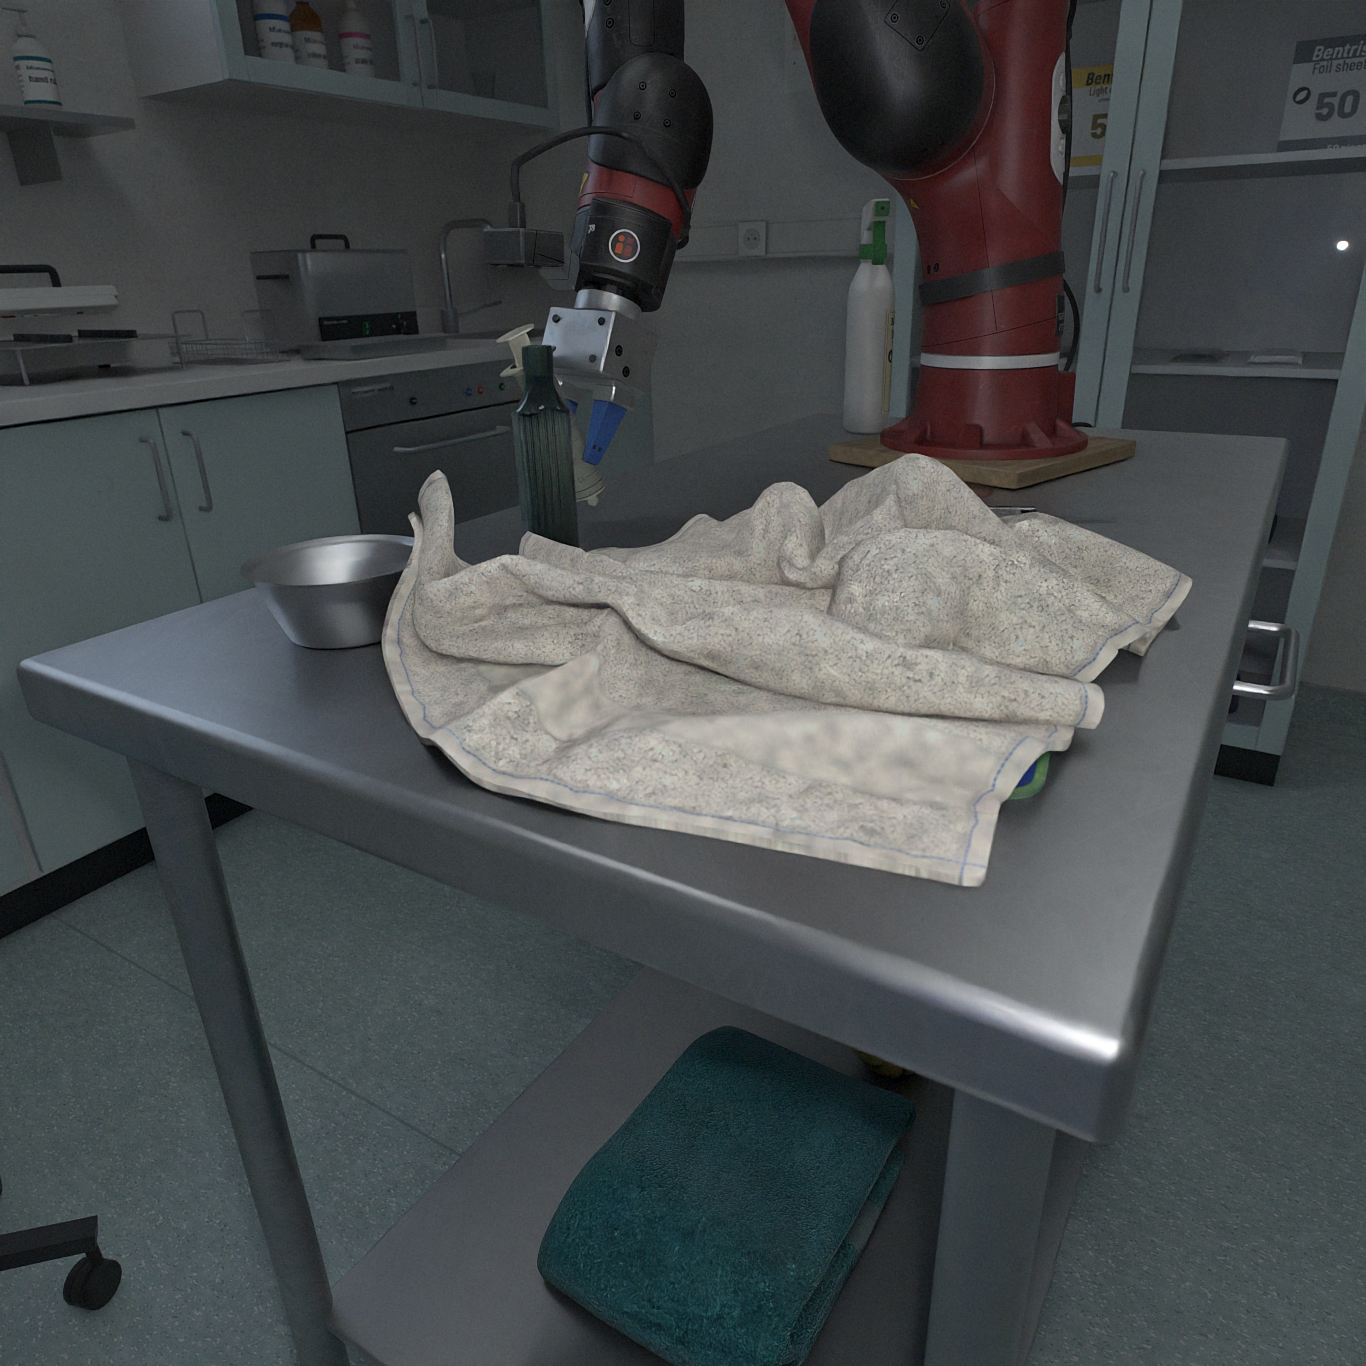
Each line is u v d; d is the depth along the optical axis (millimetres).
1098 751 412
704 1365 722
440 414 2307
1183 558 673
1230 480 902
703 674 486
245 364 1995
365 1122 1311
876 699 425
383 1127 1302
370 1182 1223
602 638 455
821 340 2645
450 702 466
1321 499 1793
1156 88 1710
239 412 1840
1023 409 941
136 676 523
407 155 2803
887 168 792
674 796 376
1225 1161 1215
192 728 467
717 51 2522
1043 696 413
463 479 2373
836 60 731
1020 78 855
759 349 2750
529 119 2727
